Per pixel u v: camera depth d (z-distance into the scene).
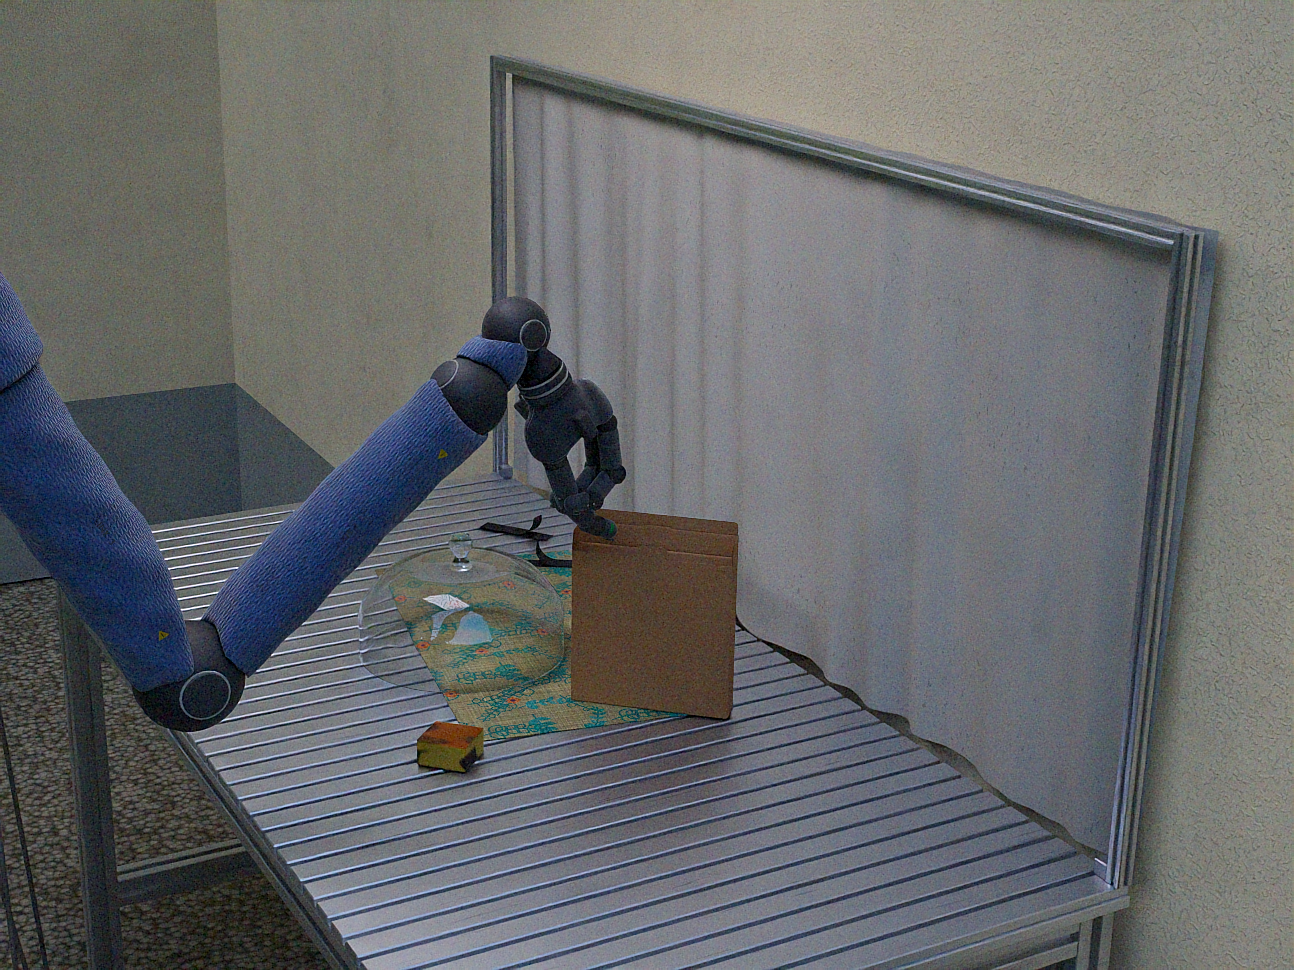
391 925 1.949
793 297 2.484
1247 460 1.868
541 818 2.159
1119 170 1.972
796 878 2.046
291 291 4.495
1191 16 1.854
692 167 2.661
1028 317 2.085
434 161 3.607
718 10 2.628
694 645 2.380
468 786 2.227
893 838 2.143
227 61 4.701
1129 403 1.973
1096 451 2.016
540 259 3.110
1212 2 1.828
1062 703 2.130
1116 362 1.974
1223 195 1.849
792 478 2.549
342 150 4.051
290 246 4.455
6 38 4.522
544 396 2.210
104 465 1.966
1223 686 1.939
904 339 2.295
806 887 2.029
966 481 2.238
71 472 1.915
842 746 2.342
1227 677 1.932
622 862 2.072
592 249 2.948
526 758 2.296
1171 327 1.855
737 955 1.914
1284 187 1.780
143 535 1.994
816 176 2.391
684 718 2.417
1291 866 1.889
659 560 2.357
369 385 4.100
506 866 2.058
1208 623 1.946
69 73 4.610
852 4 2.348
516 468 3.312
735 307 2.608
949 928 1.959
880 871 2.063
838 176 2.352
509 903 1.988
